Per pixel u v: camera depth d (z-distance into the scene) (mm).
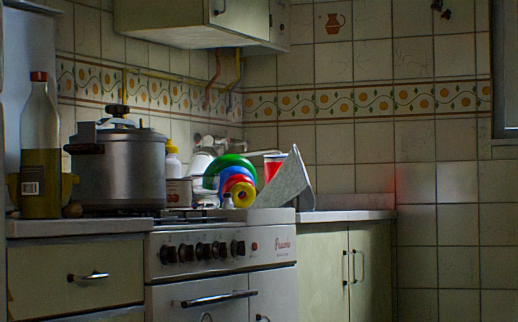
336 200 4470
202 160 3986
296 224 3597
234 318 3094
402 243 4394
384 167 4423
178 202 3295
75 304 2428
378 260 4257
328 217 3723
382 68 4430
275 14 4364
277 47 4375
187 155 4203
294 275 3480
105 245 2541
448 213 4330
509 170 4249
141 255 2683
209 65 4382
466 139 4309
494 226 4267
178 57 4157
